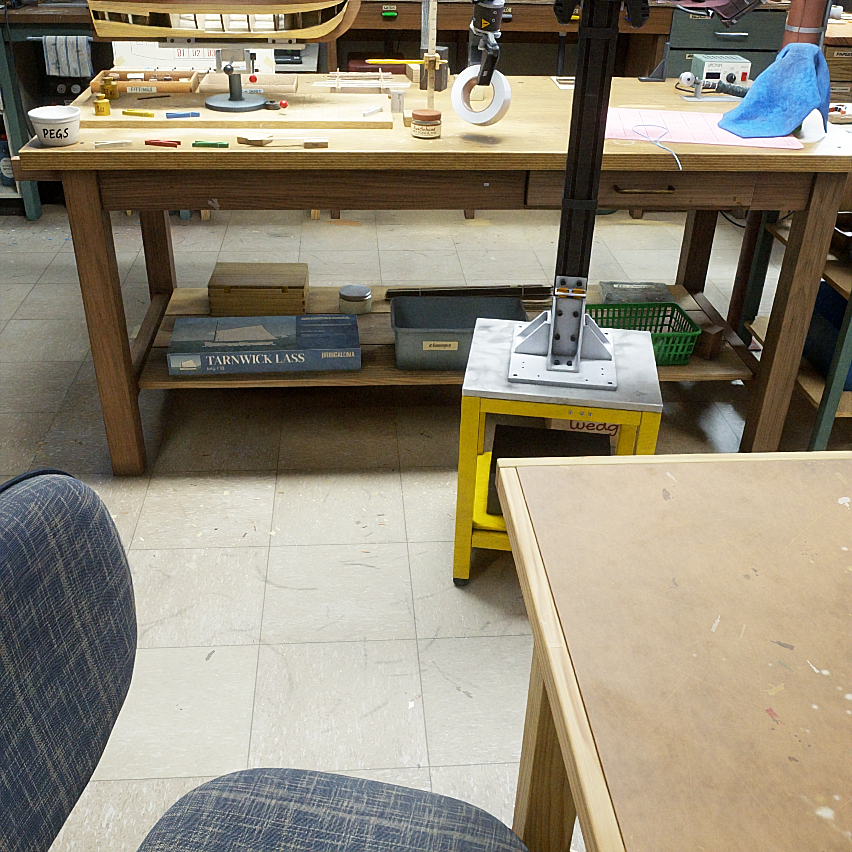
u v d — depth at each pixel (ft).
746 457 3.339
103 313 6.792
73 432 8.078
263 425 8.254
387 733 5.379
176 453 7.835
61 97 12.437
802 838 2.023
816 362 8.259
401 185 6.517
